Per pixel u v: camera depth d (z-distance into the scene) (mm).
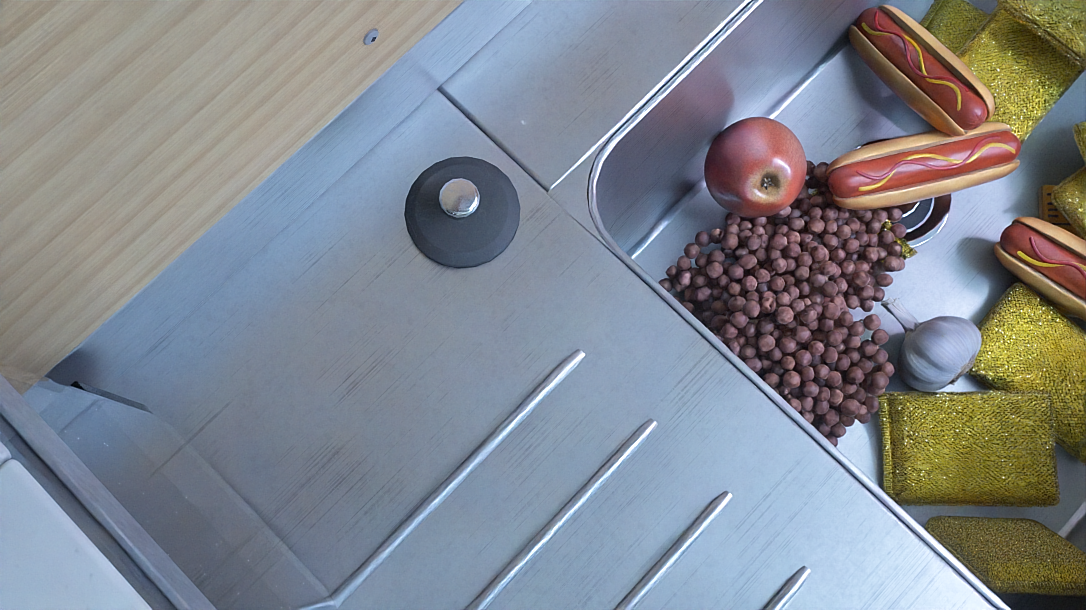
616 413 504
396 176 532
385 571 485
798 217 748
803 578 483
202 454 498
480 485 495
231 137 415
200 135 397
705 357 511
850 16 780
